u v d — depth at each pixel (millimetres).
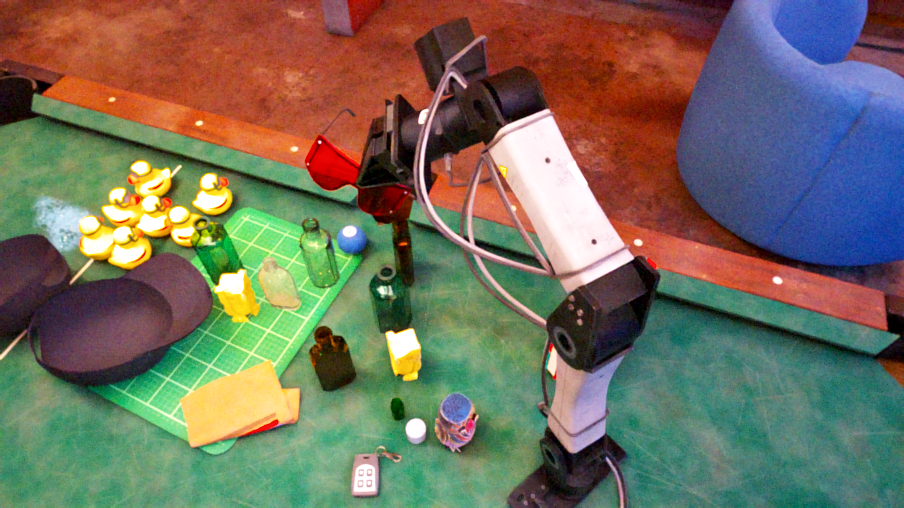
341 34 2975
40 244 1051
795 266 2055
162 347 895
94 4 3188
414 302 1078
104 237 1123
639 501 860
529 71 574
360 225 1194
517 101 566
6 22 3085
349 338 1033
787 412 941
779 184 1782
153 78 2770
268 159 1259
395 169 708
